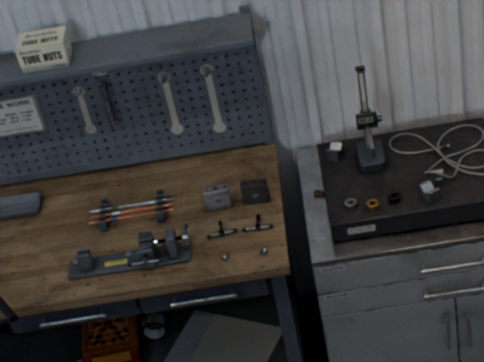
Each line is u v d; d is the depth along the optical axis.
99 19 3.707
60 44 3.525
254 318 4.300
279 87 3.911
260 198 3.731
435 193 3.542
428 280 3.636
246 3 3.689
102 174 4.028
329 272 3.591
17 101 3.817
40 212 3.912
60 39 3.542
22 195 3.962
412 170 3.707
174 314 4.392
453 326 3.778
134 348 4.132
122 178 3.989
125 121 3.896
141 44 3.611
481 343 3.839
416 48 3.841
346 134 4.058
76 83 3.787
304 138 4.059
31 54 3.543
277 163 3.926
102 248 3.700
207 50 3.532
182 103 3.860
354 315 3.721
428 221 3.570
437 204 3.552
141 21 3.696
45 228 3.836
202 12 3.710
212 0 3.660
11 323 3.656
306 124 4.020
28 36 3.593
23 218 3.901
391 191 3.640
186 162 4.001
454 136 3.814
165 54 3.536
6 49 3.761
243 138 3.968
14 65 3.640
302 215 4.288
